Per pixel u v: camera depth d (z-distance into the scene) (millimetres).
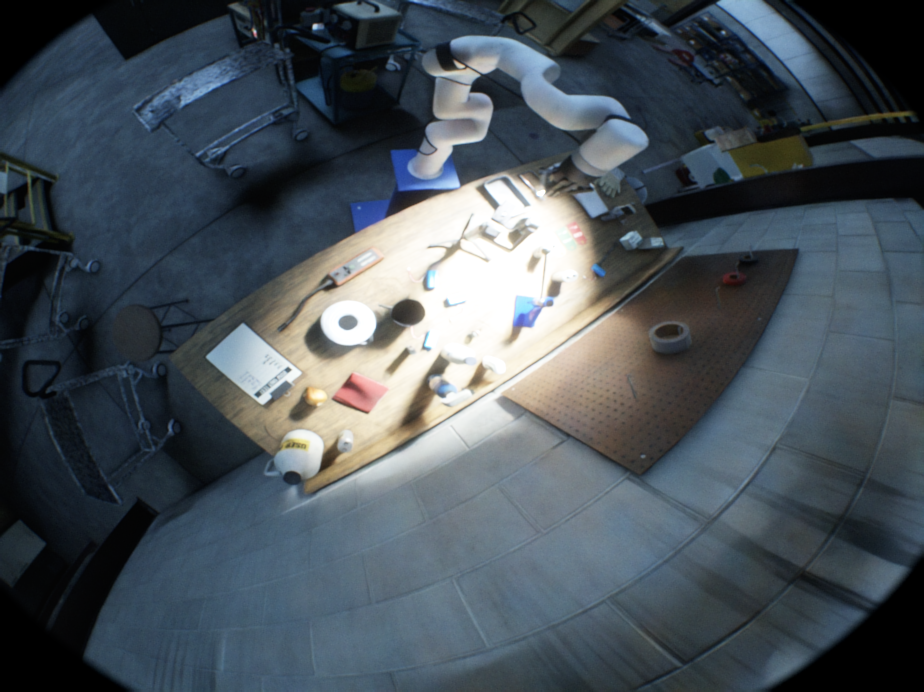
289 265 1682
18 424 893
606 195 1182
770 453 294
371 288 987
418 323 968
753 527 206
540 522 462
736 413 415
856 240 379
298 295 925
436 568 441
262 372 924
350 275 926
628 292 1164
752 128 3359
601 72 2008
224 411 903
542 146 1981
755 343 494
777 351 446
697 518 291
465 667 174
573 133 2036
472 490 645
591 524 399
